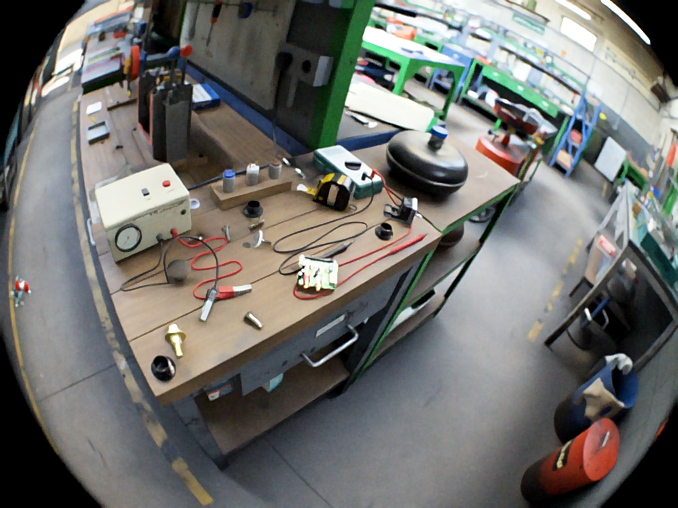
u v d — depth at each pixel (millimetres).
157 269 518
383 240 713
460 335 1715
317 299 566
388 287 797
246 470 997
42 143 1991
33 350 886
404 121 1188
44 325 1028
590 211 3596
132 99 1099
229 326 486
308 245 647
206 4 1070
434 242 771
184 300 494
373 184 771
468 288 1988
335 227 701
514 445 1270
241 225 645
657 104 3797
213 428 905
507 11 5822
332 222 715
